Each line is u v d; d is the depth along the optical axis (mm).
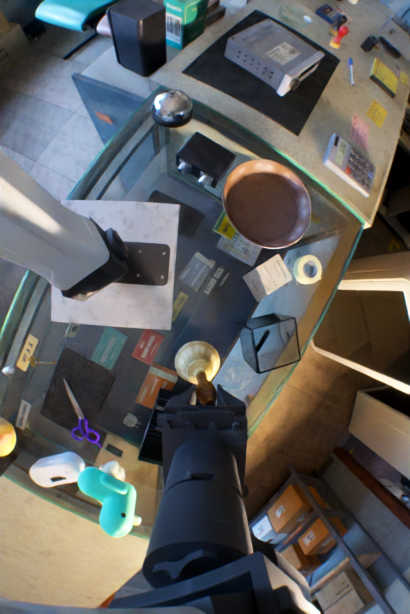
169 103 318
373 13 423
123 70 427
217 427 177
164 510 95
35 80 1063
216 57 361
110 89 410
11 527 355
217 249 751
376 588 464
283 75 337
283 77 342
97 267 204
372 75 414
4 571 350
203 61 358
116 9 258
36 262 140
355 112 421
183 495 102
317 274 402
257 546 98
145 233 358
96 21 750
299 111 395
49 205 133
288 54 330
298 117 396
